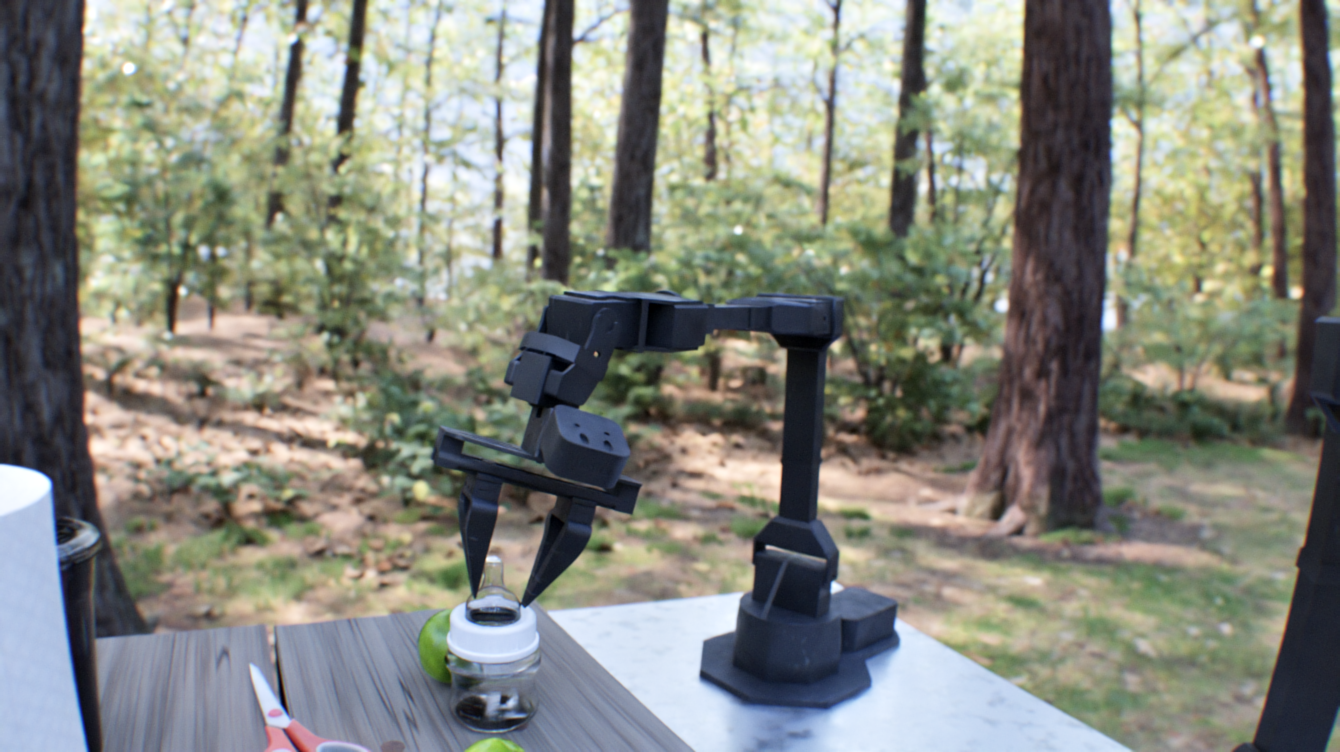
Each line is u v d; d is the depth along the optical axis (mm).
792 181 8495
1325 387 322
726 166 33656
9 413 1462
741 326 701
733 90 19575
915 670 905
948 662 928
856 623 930
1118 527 4138
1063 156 3879
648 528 3705
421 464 3316
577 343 548
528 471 560
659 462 5362
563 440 448
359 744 497
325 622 690
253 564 2740
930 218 28137
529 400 525
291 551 3008
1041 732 749
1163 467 6311
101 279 7051
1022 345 4136
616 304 556
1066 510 4068
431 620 597
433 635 586
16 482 275
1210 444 7657
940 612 2835
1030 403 4099
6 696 232
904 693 844
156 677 538
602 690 616
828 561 850
